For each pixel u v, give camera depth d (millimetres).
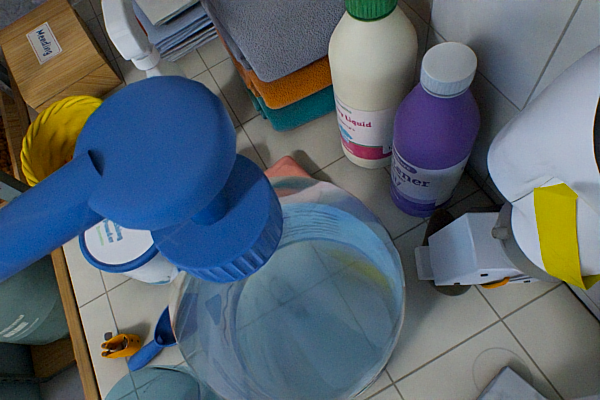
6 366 1421
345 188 599
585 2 284
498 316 491
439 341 493
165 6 716
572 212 243
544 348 468
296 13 536
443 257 392
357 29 398
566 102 180
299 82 586
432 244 416
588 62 177
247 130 677
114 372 556
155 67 505
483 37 397
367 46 404
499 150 250
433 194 485
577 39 304
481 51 410
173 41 733
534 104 210
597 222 239
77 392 1476
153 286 597
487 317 493
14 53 759
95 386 553
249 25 542
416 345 496
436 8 441
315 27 536
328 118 655
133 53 453
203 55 768
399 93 456
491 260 336
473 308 500
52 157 703
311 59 546
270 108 632
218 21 599
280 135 660
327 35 539
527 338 476
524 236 295
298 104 633
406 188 493
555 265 281
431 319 504
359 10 377
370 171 602
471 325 493
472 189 561
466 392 466
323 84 594
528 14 334
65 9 782
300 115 636
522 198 270
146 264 508
